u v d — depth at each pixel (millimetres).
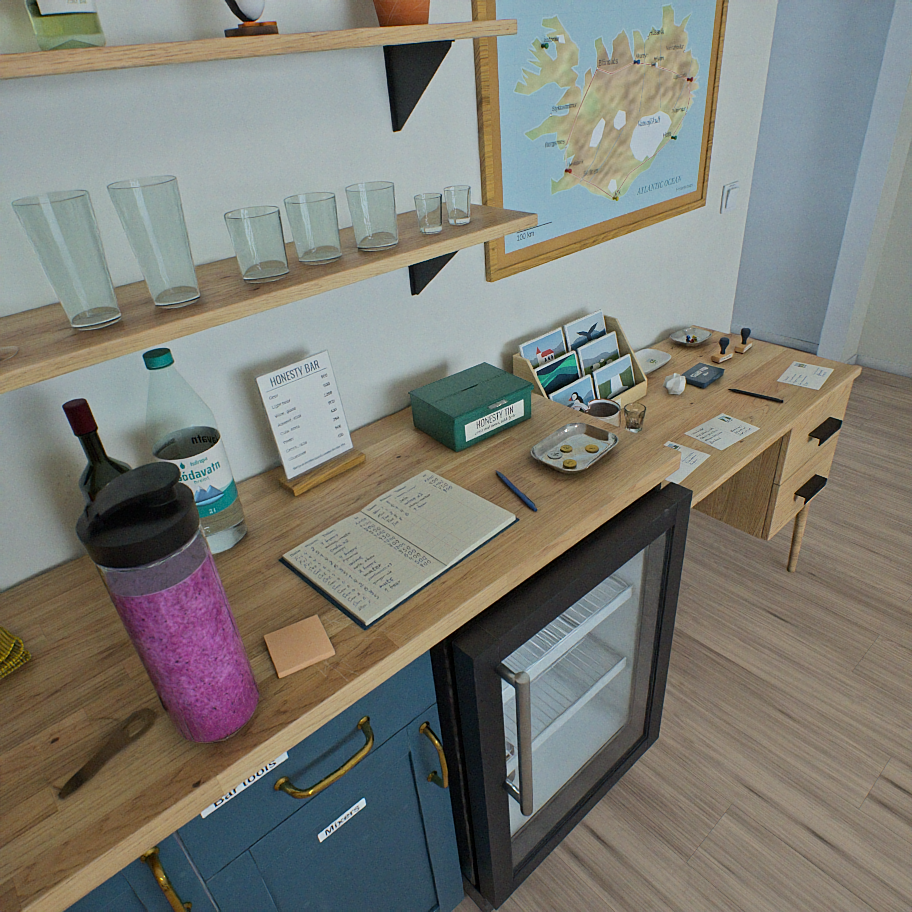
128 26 897
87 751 783
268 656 888
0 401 955
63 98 878
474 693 970
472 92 1304
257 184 1090
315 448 1235
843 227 3258
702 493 1395
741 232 2206
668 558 1268
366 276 1010
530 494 1157
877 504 2480
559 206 1565
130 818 709
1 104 838
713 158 1942
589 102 1509
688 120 1777
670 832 1530
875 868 1433
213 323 878
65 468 1047
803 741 1697
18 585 1063
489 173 1382
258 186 1092
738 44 1826
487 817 1139
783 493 1784
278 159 1098
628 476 1181
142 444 1116
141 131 952
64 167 906
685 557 2313
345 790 948
